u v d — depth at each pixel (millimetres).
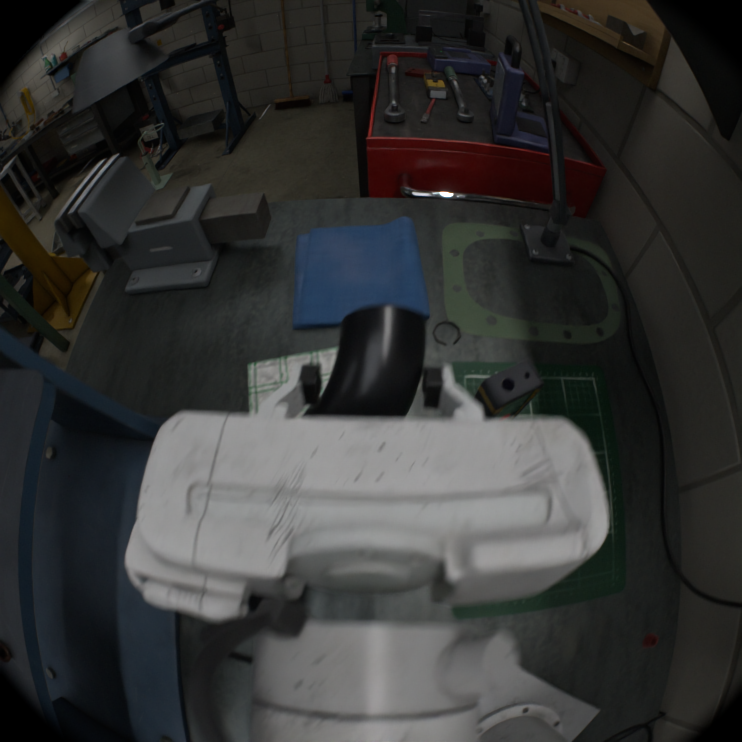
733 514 275
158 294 515
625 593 316
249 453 144
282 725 61
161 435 148
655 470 380
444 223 559
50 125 1618
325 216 572
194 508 126
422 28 874
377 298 482
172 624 304
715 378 346
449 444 150
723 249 304
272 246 545
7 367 215
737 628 187
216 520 121
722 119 199
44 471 375
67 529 341
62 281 1629
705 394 367
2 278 972
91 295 1712
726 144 229
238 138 2313
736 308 295
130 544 120
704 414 367
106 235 406
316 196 1935
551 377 438
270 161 2148
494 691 64
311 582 136
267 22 1846
